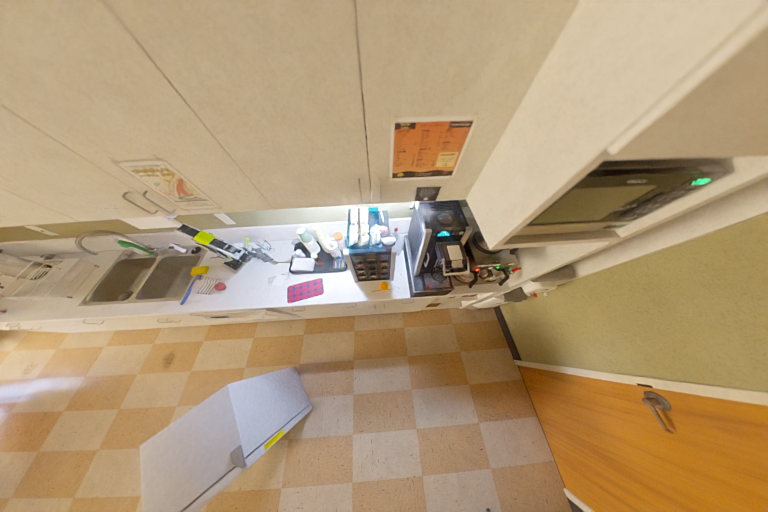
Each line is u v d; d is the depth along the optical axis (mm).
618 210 519
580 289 1115
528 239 626
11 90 357
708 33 195
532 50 374
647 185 429
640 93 254
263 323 1925
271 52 351
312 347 1798
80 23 294
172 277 1406
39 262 1260
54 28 295
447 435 1440
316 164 583
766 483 554
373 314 1974
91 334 1857
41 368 1678
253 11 305
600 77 298
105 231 1068
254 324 1919
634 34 254
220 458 804
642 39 247
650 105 246
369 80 403
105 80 363
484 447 1399
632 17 254
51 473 1295
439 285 996
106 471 1312
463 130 517
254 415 987
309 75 387
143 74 361
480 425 1472
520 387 1609
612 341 967
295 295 1178
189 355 1756
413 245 1060
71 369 1679
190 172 572
